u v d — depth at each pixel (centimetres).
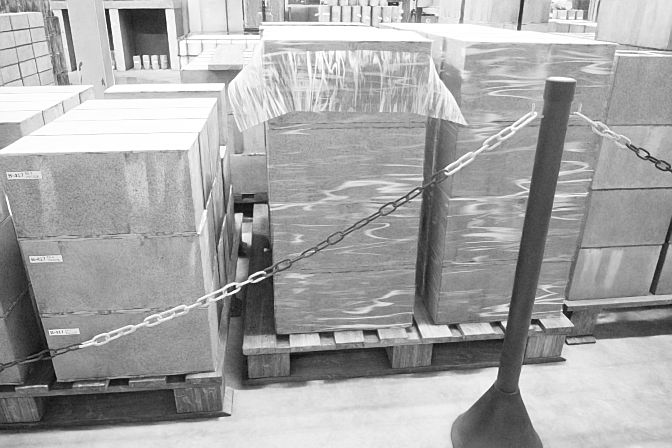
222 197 170.9
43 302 118.2
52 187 108.0
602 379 152.4
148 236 114.9
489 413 122.1
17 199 108.1
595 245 158.0
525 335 114.3
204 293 122.4
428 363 153.9
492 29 180.3
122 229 113.6
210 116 144.3
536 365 158.2
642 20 161.5
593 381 151.6
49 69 304.8
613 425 135.5
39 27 292.5
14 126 130.6
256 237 206.2
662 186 152.6
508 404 120.3
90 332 123.0
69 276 116.5
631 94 139.9
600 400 144.2
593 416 138.6
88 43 331.0
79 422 132.4
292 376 149.6
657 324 178.8
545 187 100.3
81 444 127.4
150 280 119.4
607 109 141.1
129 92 173.1
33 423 130.9
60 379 127.2
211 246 139.2
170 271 119.1
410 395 145.8
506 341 116.6
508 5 245.7
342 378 152.0
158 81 671.0
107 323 122.6
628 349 165.7
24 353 127.5
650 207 154.9
